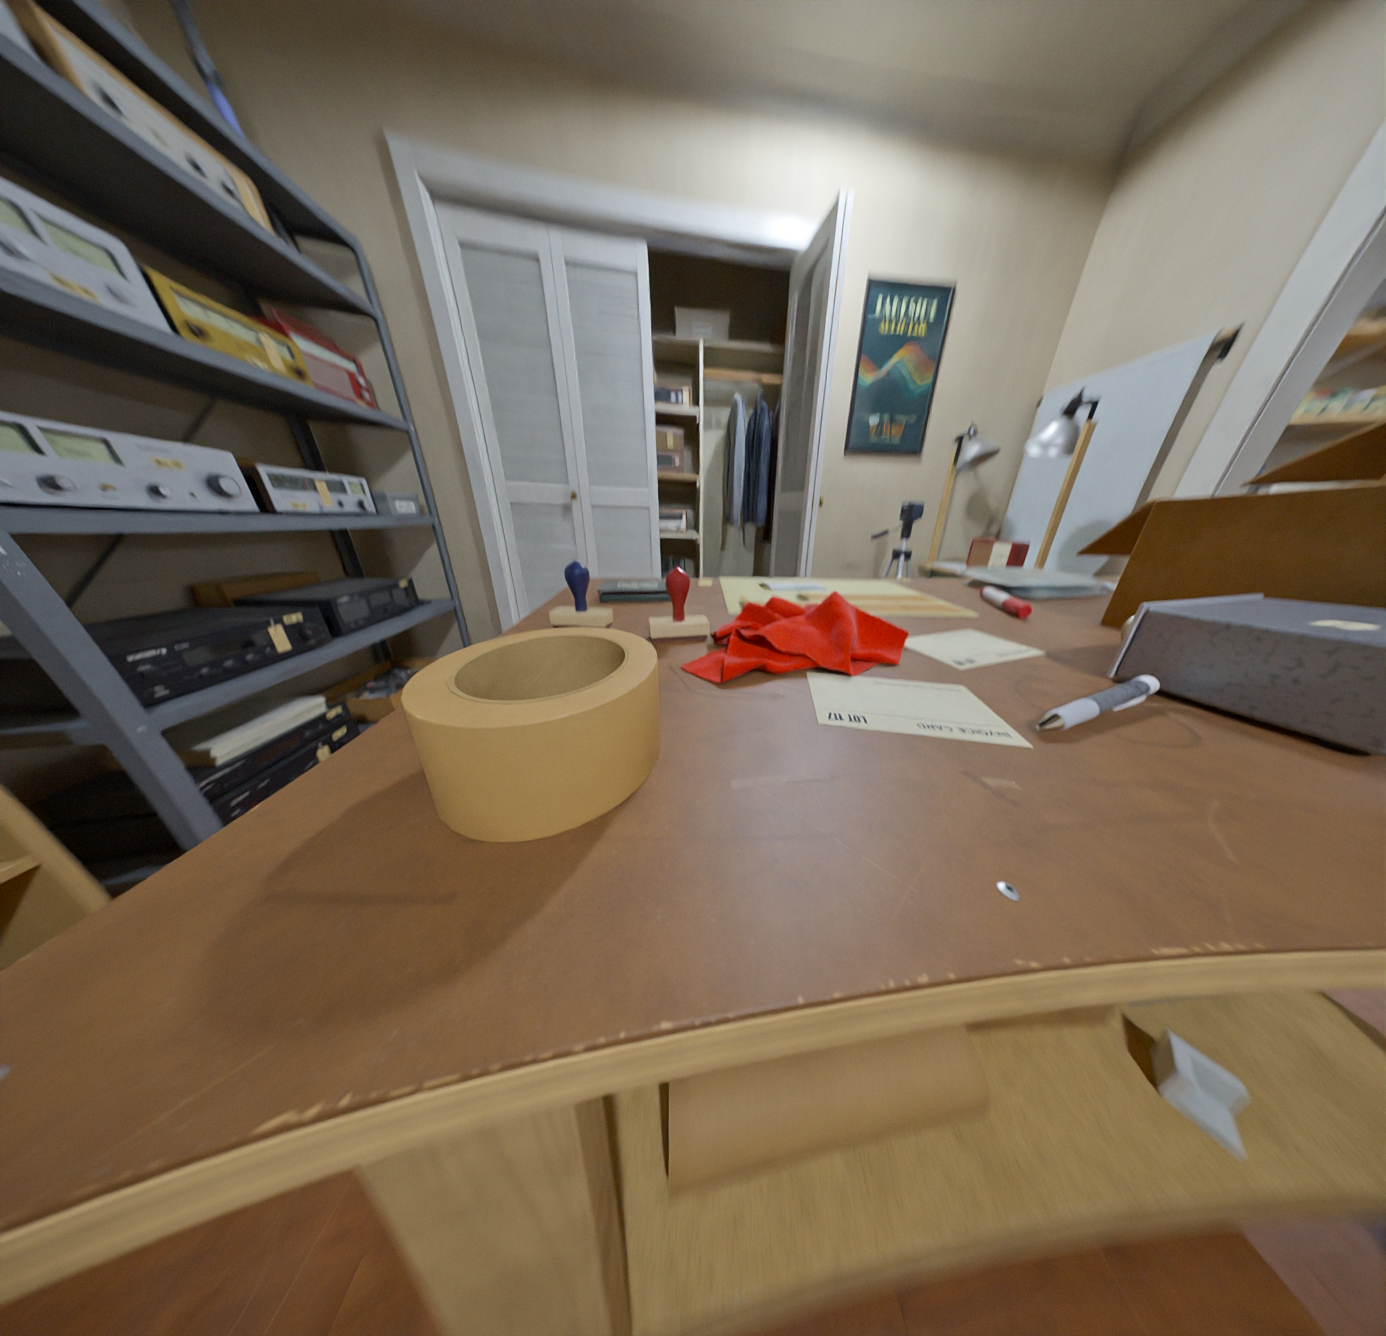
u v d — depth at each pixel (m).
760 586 0.610
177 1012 0.095
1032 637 0.390
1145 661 0.270
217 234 1.178
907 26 1.358
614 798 0.151
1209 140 1.519
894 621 0.436
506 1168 0.174
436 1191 0.170
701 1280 0.410
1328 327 1.291
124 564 1.132
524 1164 0.176
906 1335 0.524
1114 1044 0.597
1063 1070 0.565
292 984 0.098
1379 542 0.280
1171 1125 0.532
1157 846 0.145
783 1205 0.448
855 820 0.150
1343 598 0.291
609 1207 0.255
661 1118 0.503
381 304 1.544
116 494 0.839
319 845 0.135
